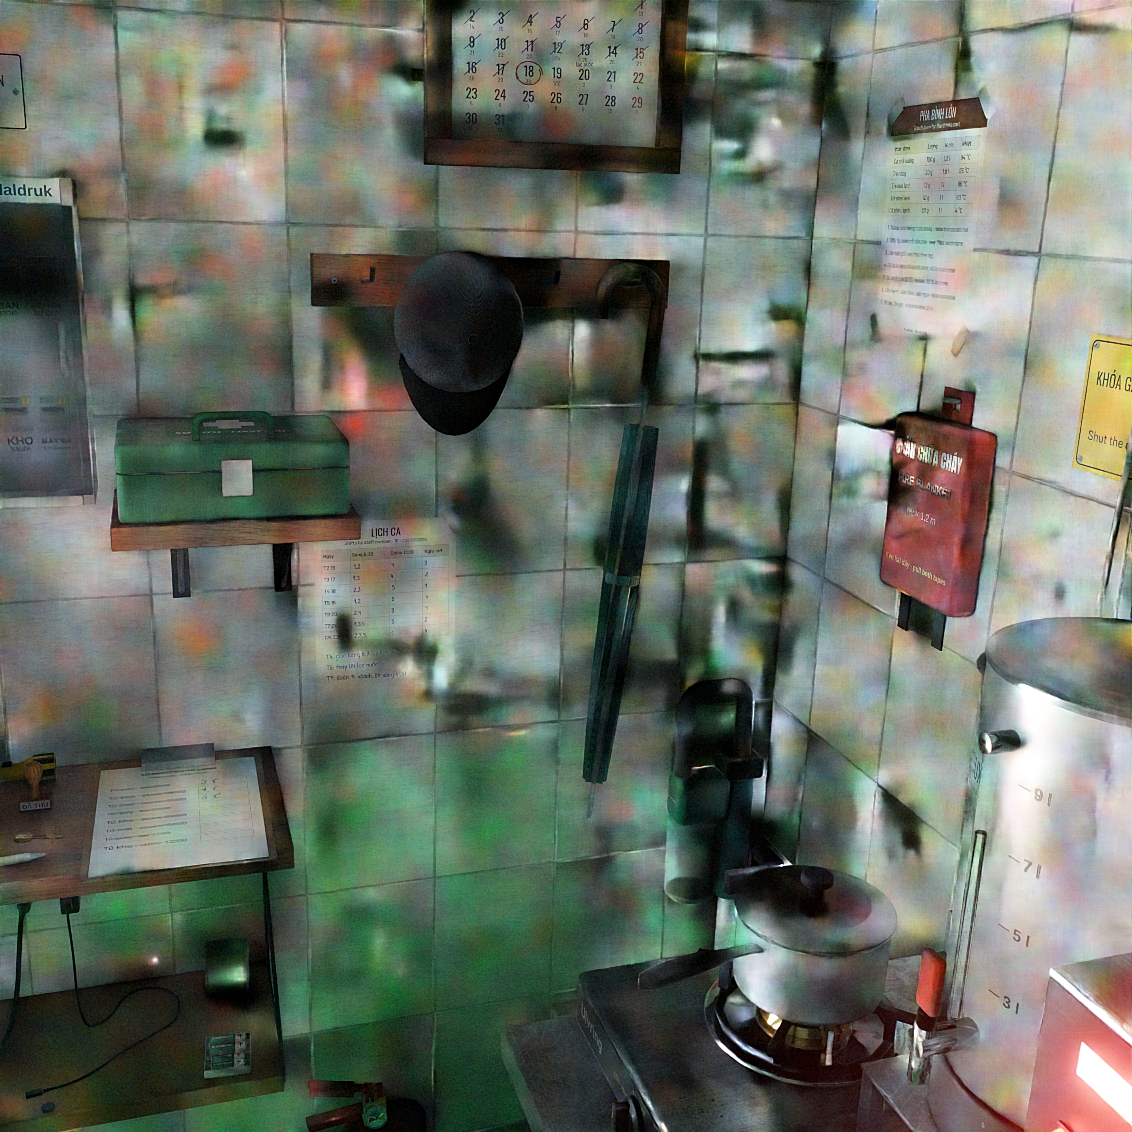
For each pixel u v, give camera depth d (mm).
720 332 1900
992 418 1518
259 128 1623
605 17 1711
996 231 1491
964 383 1567
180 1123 1992
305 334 1713
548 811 2041
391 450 1795
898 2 1656
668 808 1969
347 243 1697
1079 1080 684
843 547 1870
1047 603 1442
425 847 1990
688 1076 1262
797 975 1255
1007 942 903
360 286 1700
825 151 1854
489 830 2017
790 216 1883
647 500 1867
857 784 1870
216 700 1818
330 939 1983
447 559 1865
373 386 1761
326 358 1730
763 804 2170
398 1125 2006
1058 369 1402
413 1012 2068
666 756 2081
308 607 1822
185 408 1691
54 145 1556
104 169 1581
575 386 1853
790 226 1887
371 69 1645
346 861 1954
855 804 1878
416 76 1662
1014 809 884
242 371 1701
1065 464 1400
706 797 1935
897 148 1675
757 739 2128
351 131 1658
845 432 1846
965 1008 954
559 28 1697
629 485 1849
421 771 1951
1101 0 1308
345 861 1953
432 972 2058
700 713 2079
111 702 1771
